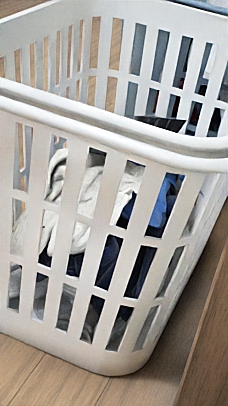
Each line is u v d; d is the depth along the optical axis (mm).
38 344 659
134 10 819
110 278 621
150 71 842
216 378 365
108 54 848
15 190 550
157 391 643
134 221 513
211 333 351
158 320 608
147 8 812
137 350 627
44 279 682
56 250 570
